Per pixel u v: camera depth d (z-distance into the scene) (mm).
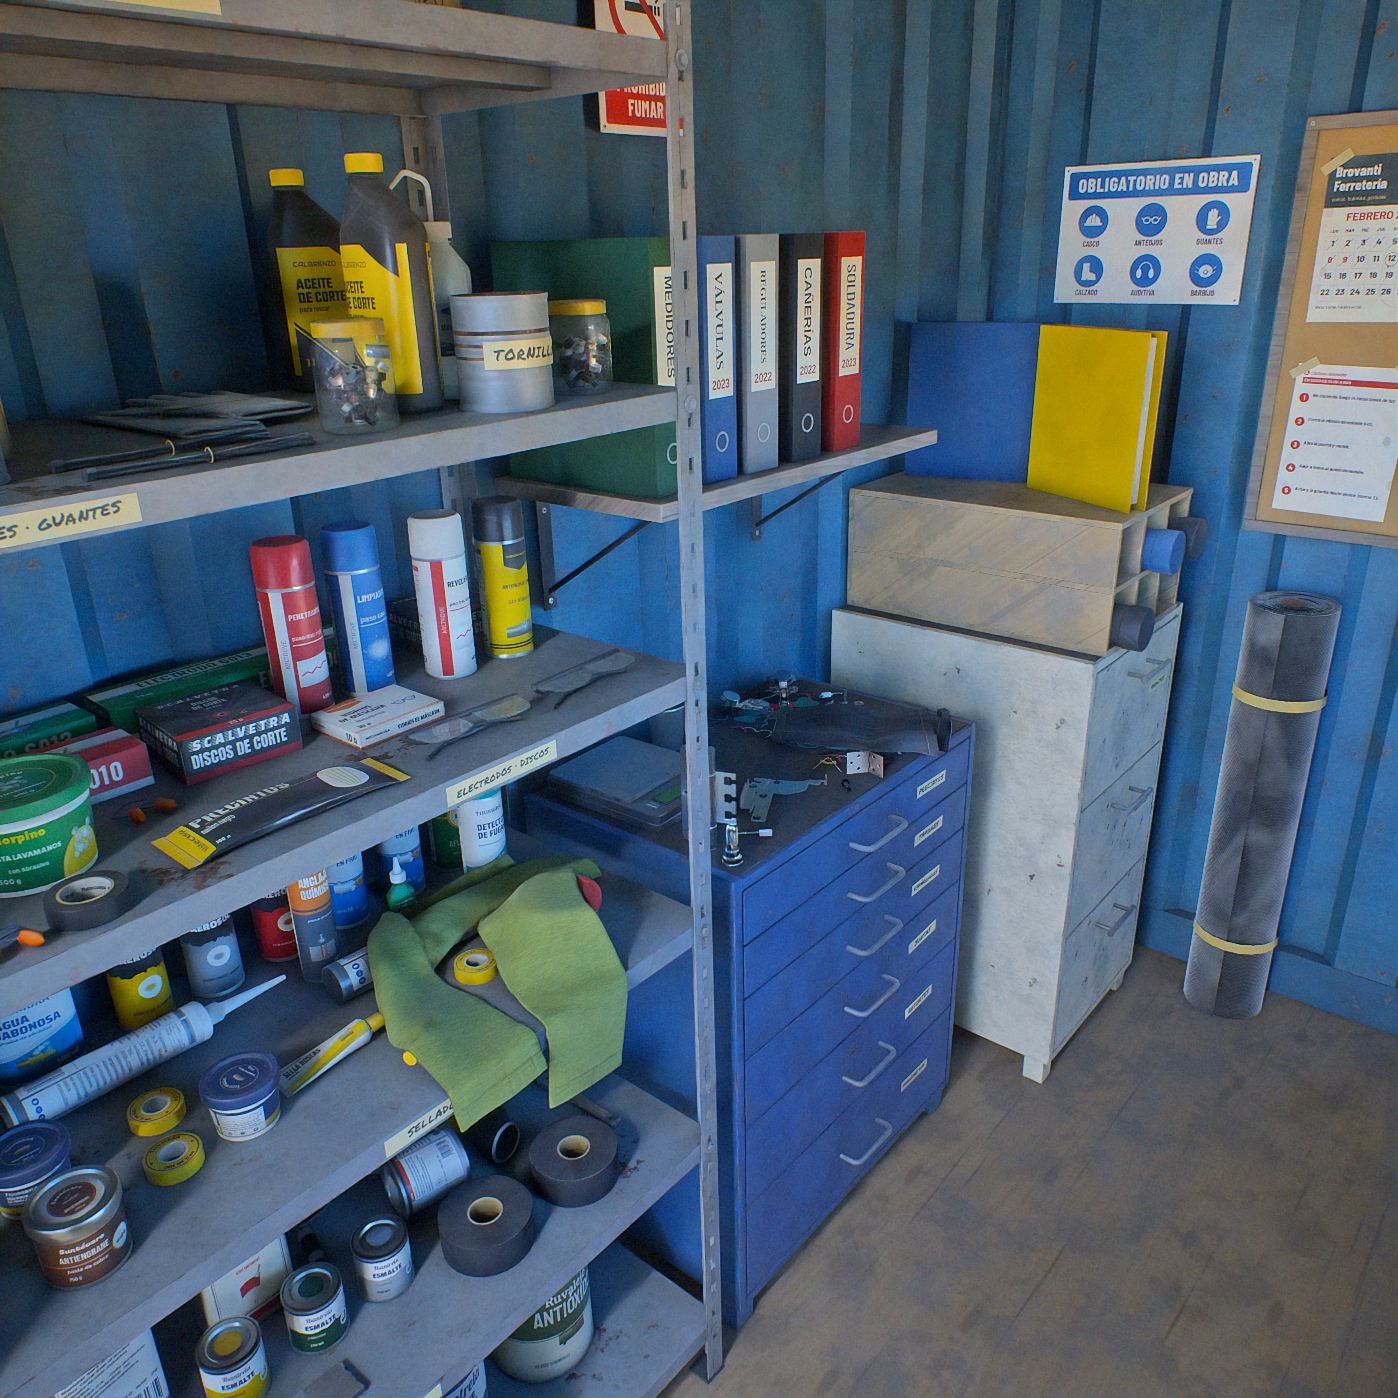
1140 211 2411
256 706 1200
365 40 894
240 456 933
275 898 1440
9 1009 852
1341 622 2417
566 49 1040
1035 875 2320
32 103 1146
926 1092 2321
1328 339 2249
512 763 1195
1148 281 2443
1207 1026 2646
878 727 2049
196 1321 1415
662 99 1738
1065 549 2117
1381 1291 1979
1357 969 2610
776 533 2237
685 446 1286
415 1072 1268
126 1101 1237
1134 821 2525
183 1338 1394
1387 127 2086
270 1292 1410
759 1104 1790
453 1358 1359
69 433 1083
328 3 863
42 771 986
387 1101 1226
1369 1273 2013
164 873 980
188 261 1263
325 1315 1353
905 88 2282
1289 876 2655
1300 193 2200
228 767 1162
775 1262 1963
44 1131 1118
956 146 2482
